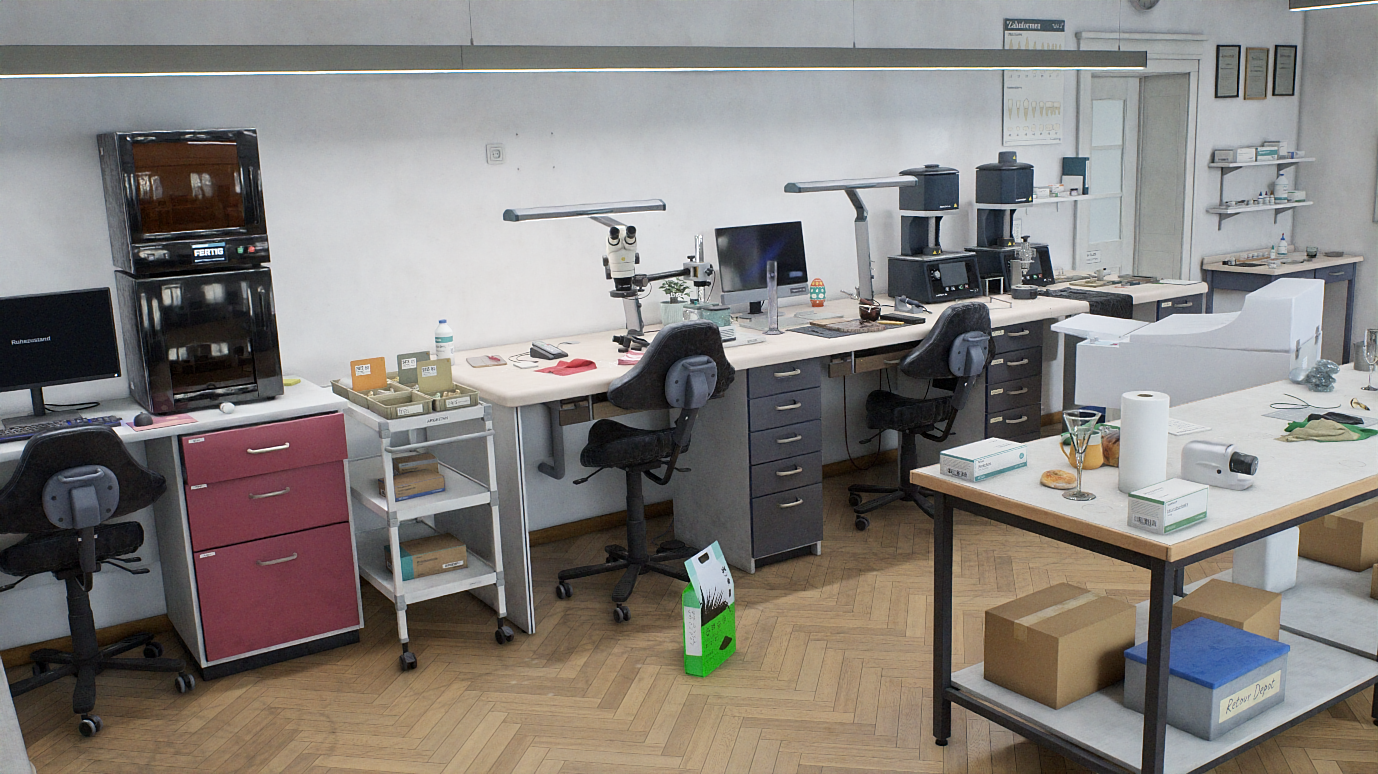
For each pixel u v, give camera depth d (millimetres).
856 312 6014
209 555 4240
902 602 4852
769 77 6028
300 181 4861
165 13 4495
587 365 4863
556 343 5444
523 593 4637
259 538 4603
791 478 5231
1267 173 8460
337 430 4363
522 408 5405
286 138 4805
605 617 4815
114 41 4416
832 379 6369
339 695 4214
